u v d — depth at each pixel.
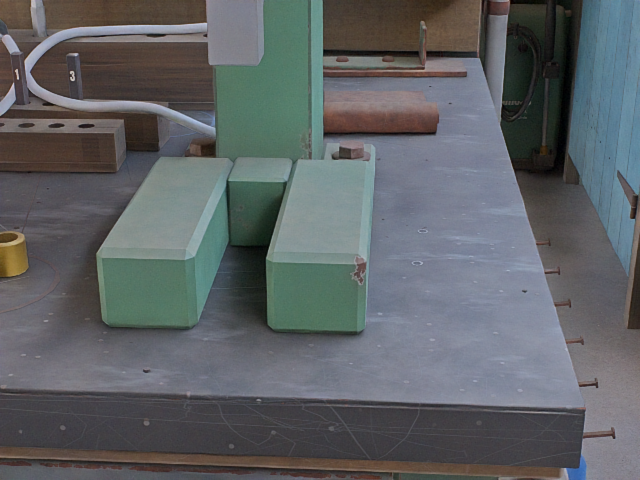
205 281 0.562
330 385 0.493
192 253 0.529
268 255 0.527
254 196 0.627
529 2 3.523
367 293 0.582
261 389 0.490
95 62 0.898
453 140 0.835
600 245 2.861
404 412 0.482
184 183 0.615
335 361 0.513
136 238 0.540
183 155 0.746
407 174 0.762
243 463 0.504
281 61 0.635
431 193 0.726
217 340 0.533
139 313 0.538
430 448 0.489
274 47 0.631
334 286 0.525
